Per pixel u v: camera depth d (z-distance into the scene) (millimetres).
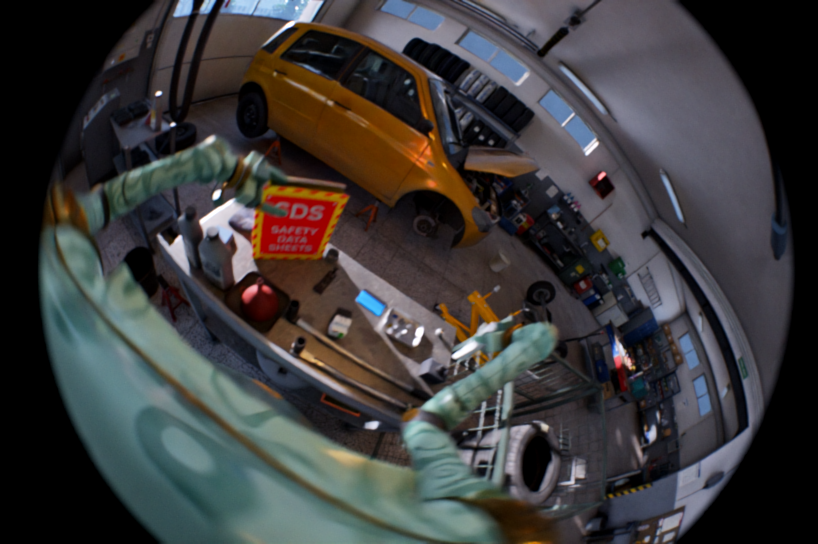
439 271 2641
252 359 892
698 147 861
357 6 2692
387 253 2342
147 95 803
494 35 2779
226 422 58
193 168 246
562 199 4423
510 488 751
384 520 66
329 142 1822
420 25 3018
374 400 634
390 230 2585
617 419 3302
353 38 1287
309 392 967
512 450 908
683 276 2630
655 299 5109
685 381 3493
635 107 1613
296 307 573
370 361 708
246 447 53
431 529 76
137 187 175
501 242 4248
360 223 2378
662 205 3072
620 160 3499
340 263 870
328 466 95
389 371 723
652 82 887
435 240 2973
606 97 2128
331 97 1545
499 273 3456
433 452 255
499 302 2981
